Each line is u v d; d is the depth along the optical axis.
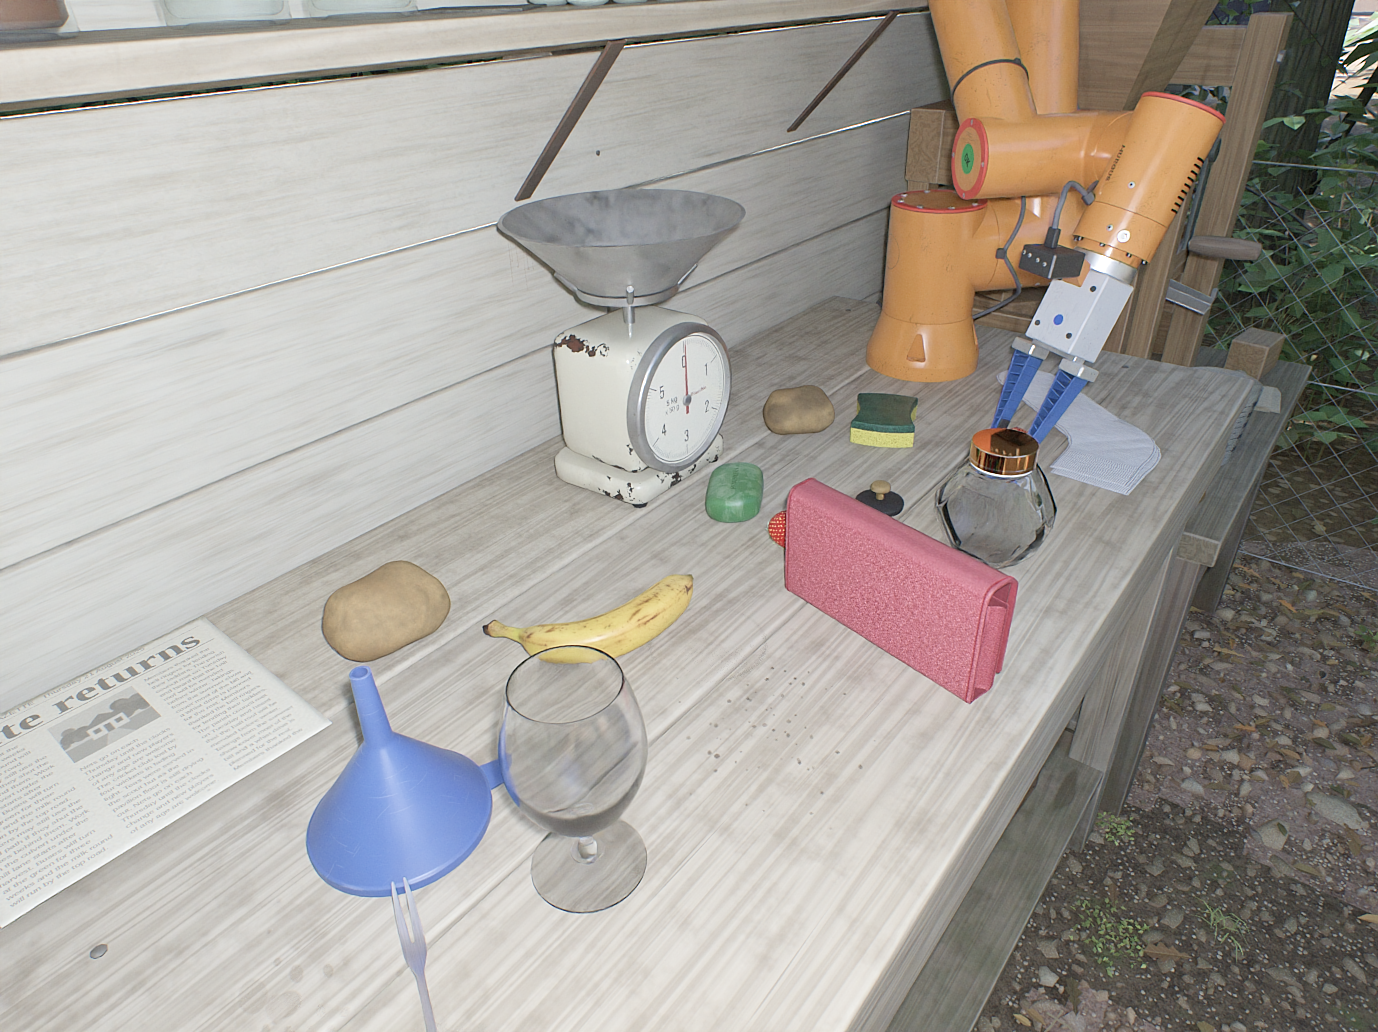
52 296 0.622
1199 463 0.960
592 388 0.873
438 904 0.527
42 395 0.637
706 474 0.976
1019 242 1.102
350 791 0.539
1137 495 0.906
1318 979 1.361
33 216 0.600
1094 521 0.866
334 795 0.550
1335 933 1.424
